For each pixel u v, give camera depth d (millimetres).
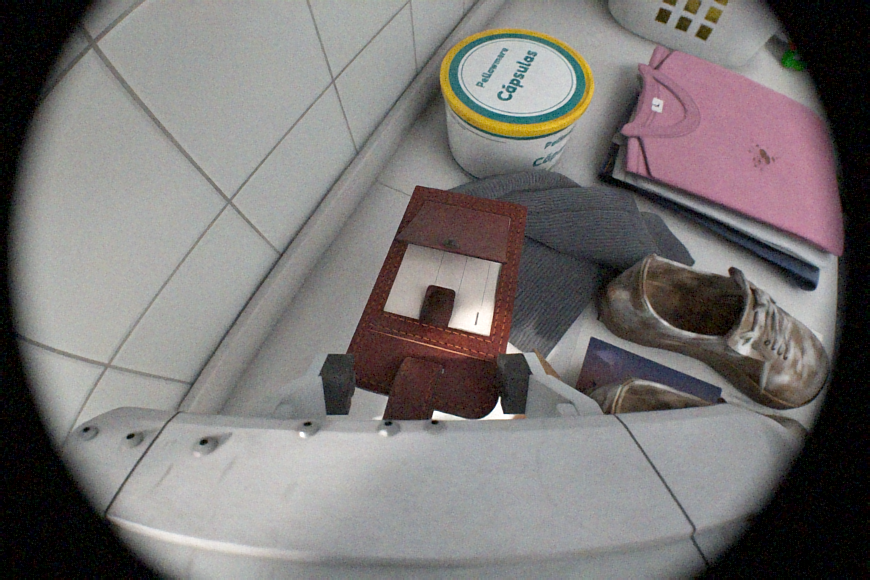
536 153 394
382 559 62
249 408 359
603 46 564
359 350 160
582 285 374
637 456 82
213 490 73
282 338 389
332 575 60
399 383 136
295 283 397
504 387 138
